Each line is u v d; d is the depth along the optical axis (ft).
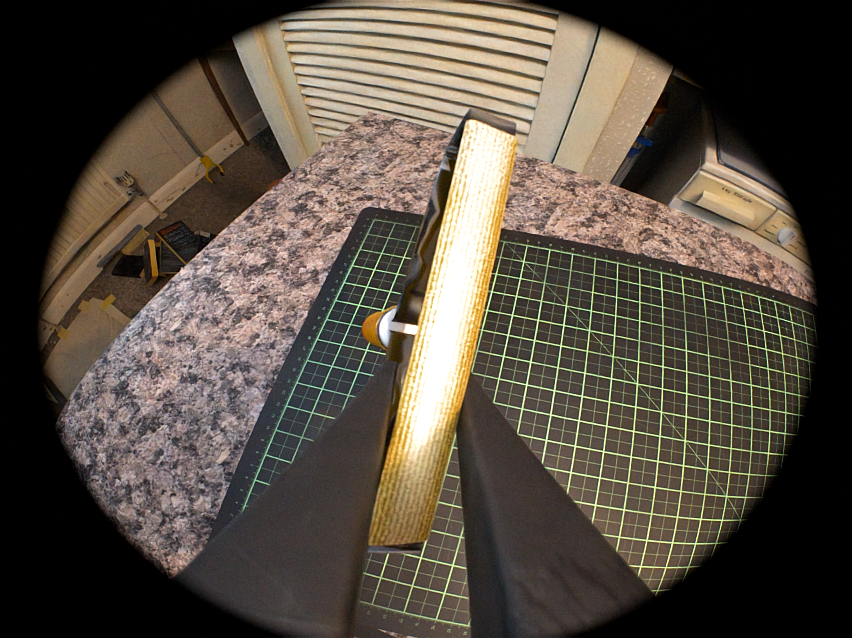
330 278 1.165
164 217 4.659
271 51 2.114
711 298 1.108
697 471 0.864
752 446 0.882
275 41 2.007
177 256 3.981
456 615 0.731
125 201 3.998
